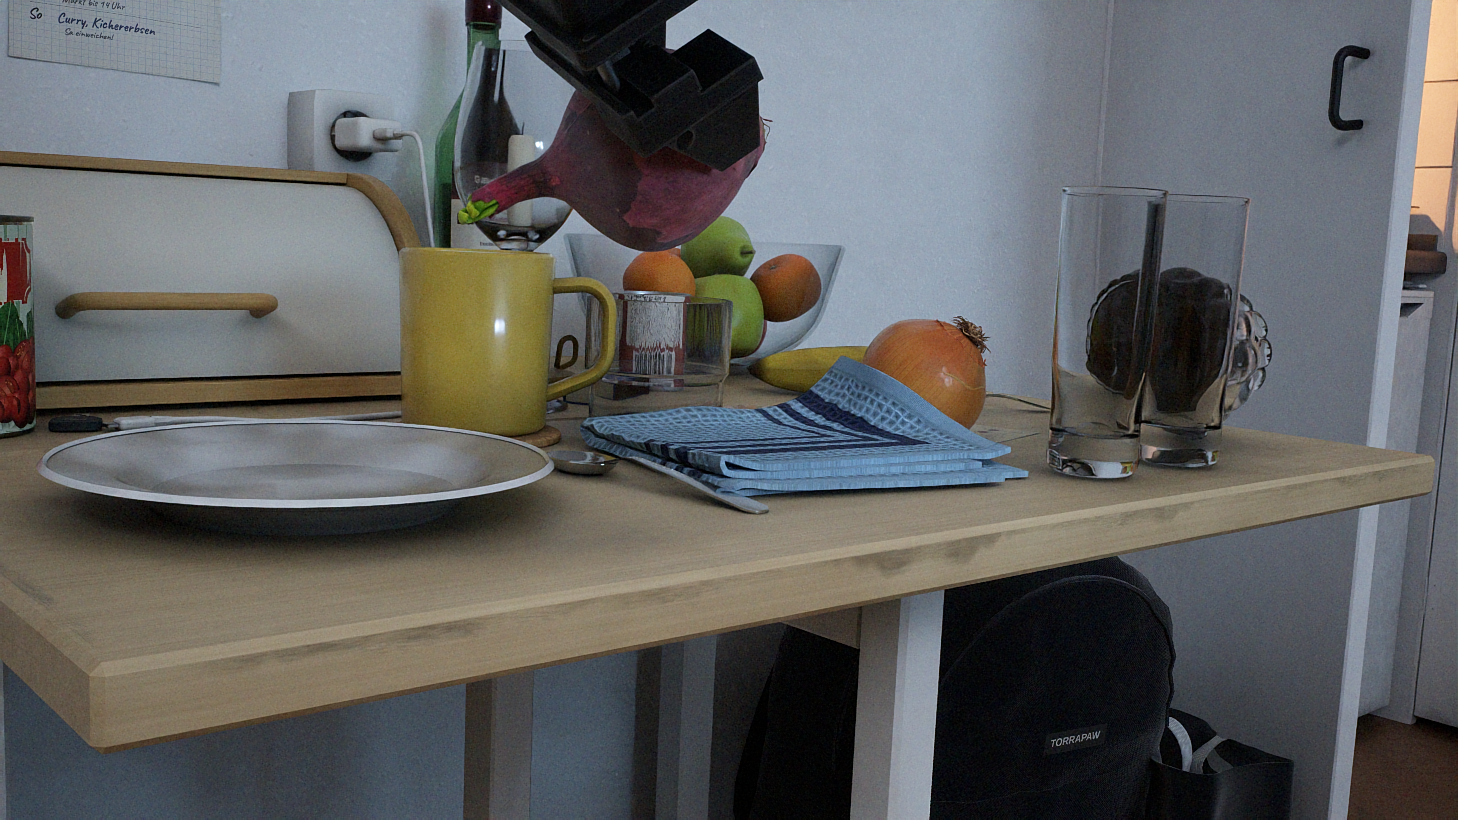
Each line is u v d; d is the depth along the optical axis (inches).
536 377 29.75
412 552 19.91
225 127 42.83
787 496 25.44
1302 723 55.73
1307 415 55.60
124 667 14.62
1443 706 102.41
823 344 60.45
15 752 41.17
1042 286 69.76
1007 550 23.98
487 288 28.64
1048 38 67.65
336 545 20.12
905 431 30.33
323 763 47.63
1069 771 51.87
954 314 65.74
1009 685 49.39
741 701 59.96
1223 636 60.82
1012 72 66.25
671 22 53.13
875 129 60.85
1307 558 55.53
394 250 36.83
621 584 18.78
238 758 45.65
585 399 37.01
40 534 19.97
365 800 48.85
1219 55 61.48
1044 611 49.87
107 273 32.05
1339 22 54.00
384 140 42.30
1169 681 54.92
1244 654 59.38
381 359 36.04
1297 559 56.11
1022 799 51.19
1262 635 58.22
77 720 14.86
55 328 31.14
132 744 14.77
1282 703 56.93
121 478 21.57
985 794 50.23
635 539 21.38
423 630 16.81
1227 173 60.84
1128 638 52.38
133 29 40.74
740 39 55.39
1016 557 24.17
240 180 37.06
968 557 23.32
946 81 63.38
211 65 42.25
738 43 55.35
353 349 35.52
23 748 41.30
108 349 31.84
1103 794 53.72
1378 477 32.75
